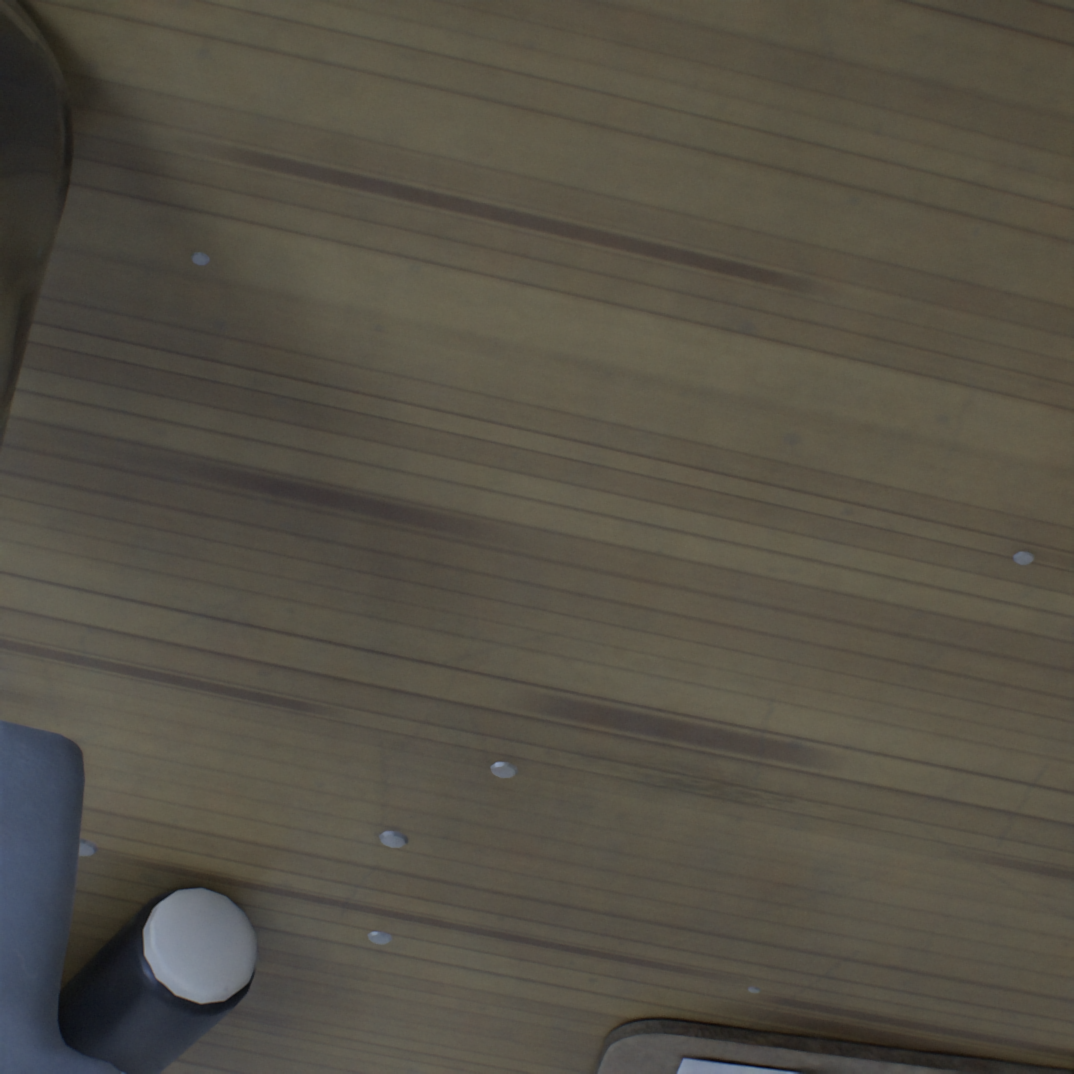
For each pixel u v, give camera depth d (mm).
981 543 257
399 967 338
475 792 302
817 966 328
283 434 254
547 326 238
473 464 254
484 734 292
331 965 340
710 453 250
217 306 240
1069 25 203
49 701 296
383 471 257
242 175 226
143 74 217
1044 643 269
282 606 276
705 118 215
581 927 325
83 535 270
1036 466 246
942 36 205
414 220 228
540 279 233
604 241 228
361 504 261
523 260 231
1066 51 205
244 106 219
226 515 265
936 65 208
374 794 305
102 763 305
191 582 275
